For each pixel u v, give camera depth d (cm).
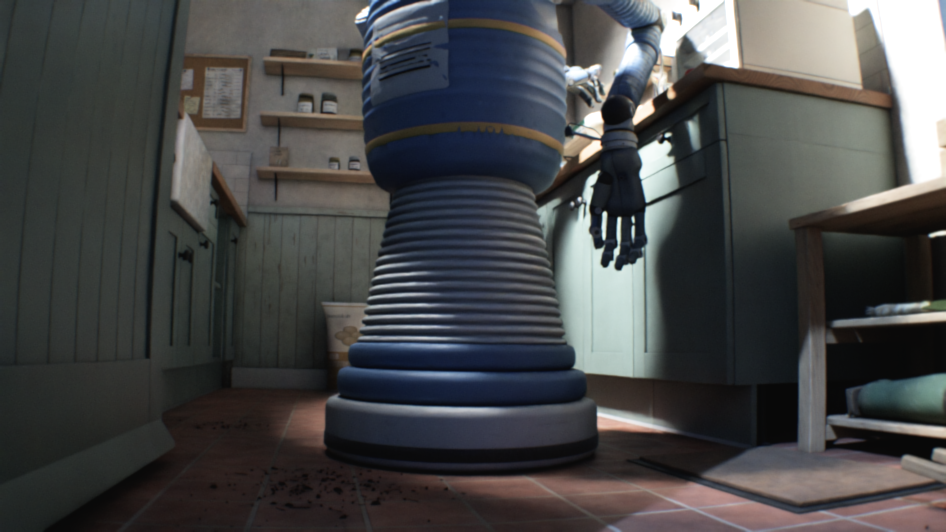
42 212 73.6
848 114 166.4
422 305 139.3
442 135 142.3
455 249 142.4
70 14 76.9
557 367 142.6
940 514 80.3
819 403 142.9
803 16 169.9
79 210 85.8
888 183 166.9
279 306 369.5
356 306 361.9
